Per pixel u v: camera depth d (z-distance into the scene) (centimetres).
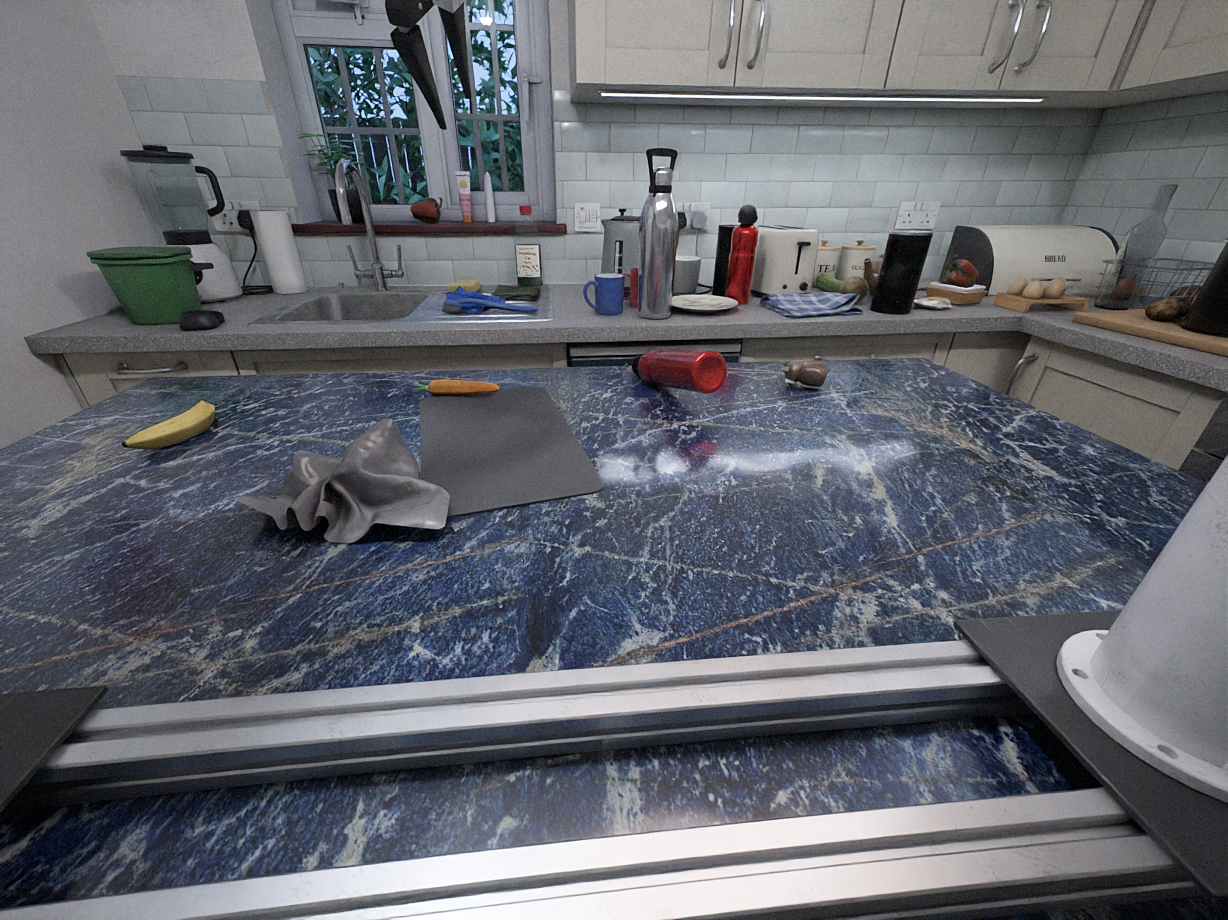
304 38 153.3
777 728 36.9
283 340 117.2
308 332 117.1
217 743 32.7
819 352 138.3
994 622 41.2
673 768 35.3
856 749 36.6
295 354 123.1
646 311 129.6
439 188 174.6
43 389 115.4
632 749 36.4
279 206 157.7
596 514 62.4
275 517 57.3
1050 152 174.2
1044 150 173.7
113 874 30.0
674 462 74.3
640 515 62.3
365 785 34.3
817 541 57.9
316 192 171.4
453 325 123.8
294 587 51.0
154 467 72.4
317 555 55.4
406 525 56.5
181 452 76.5
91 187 130.3
